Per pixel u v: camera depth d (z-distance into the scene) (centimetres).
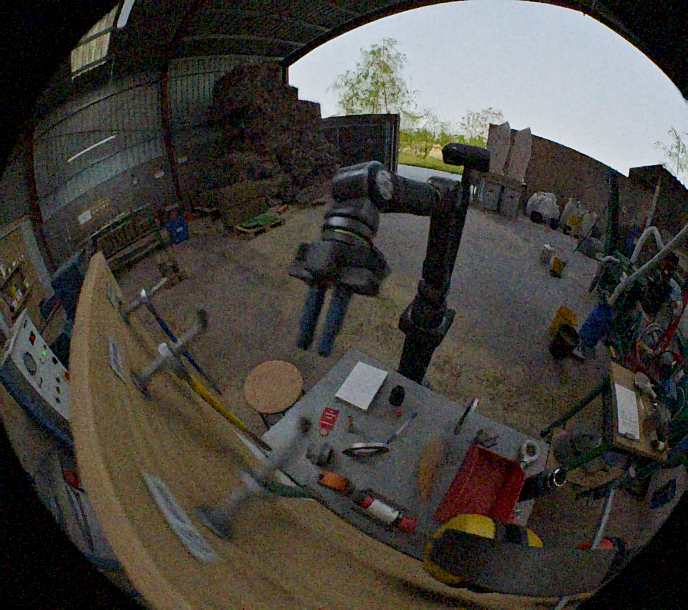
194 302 238.4
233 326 211.1
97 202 307.4
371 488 48.9
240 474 7.2
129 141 325.7
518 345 191.9
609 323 151.2
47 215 164.6
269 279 275.1
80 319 6.8
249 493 6.8
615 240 255.7
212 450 15.7
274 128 449.0
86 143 198.9
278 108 427.4
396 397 64.1
